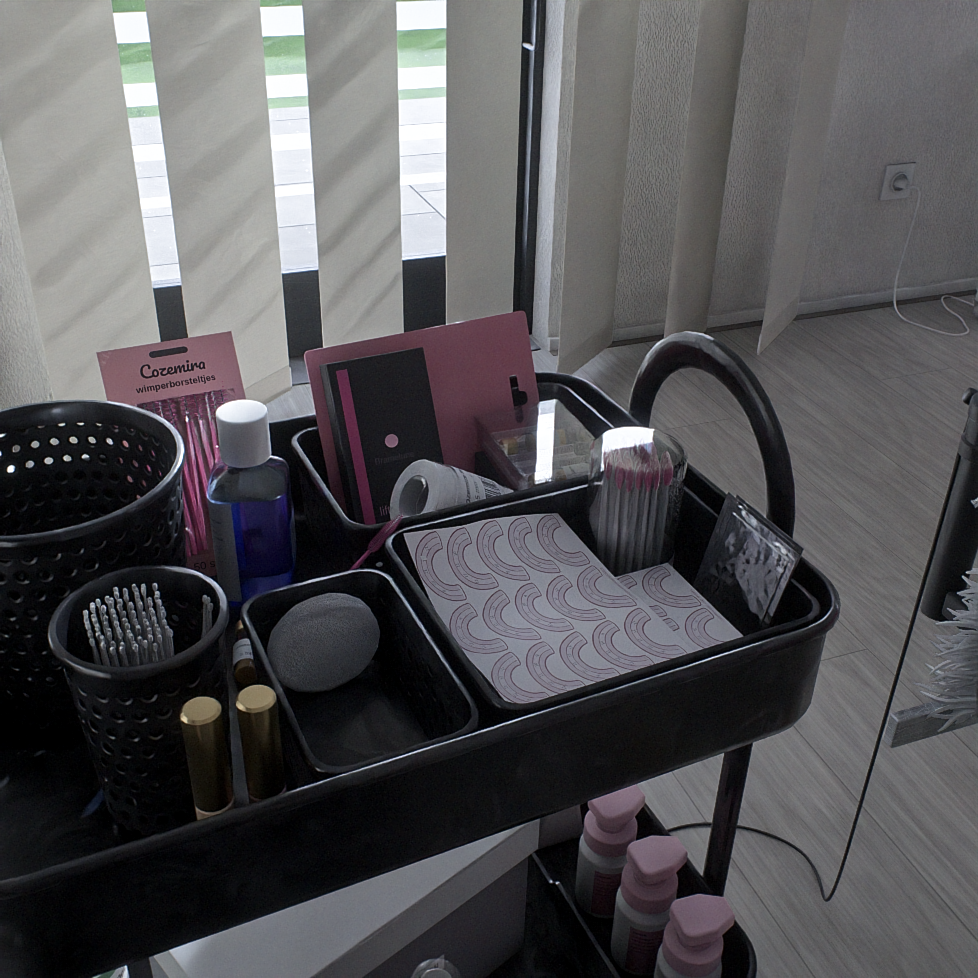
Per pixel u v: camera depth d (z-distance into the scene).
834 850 1.314
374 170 2.022
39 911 0.408
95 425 0.596
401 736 0.550
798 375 2.399
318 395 0.686
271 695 0.435
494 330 0.727
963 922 1.232
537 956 0.769
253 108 1.920
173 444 0.561
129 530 0.509
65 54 1.741
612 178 2.210
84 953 0.428
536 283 2.482
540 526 0.616
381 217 2.082
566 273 2.155
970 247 2.778
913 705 1.527
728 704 0.527
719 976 0.698
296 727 0.474
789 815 1.358
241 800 0.517
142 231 1.977
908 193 2.616
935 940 1.212
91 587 0.482
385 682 0.583
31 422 0.587
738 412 2.250
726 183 2.440
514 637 0.544
